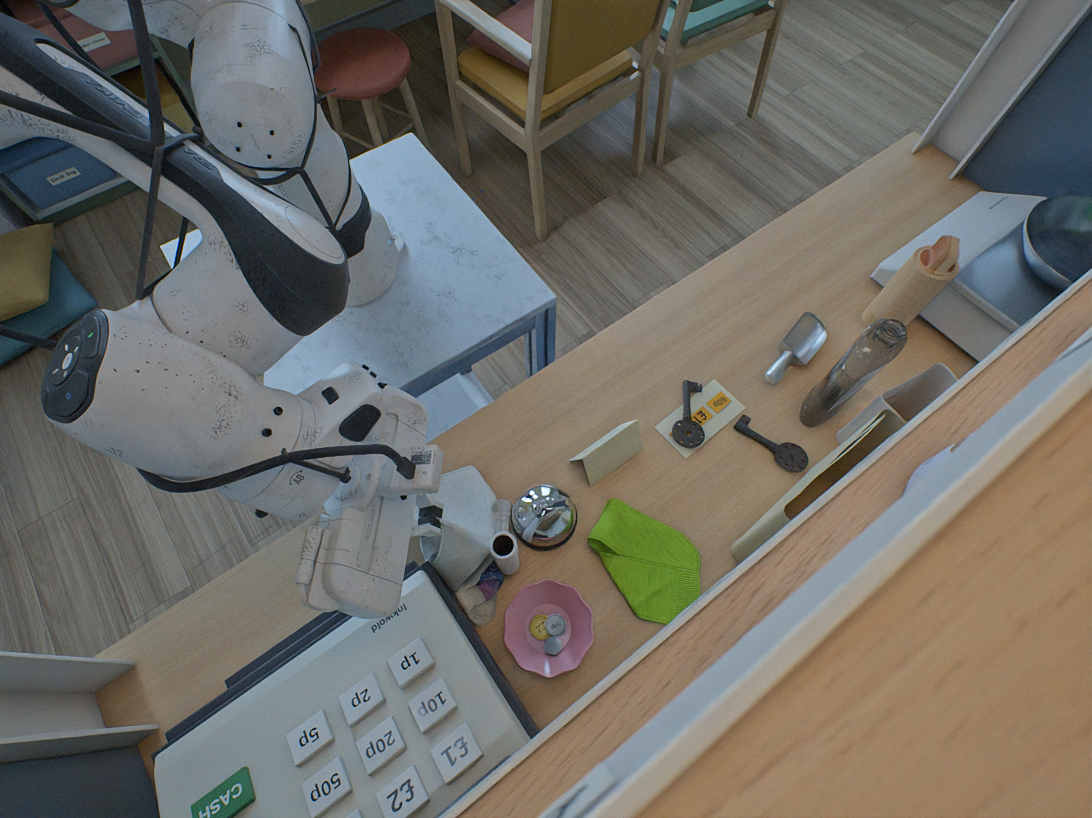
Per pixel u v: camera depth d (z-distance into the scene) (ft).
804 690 0.295
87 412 1.053
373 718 1.674
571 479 2.482
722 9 6.598
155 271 6.918
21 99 1.032
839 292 2.909
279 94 1.713
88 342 1.067
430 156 3.290
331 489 1.395
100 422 1.065
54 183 6.835
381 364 2.667
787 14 9.076
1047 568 0.320
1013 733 0.285
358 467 1.583
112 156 1.149
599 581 2.287
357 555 1.492
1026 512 0.334
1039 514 0.334
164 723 2.086
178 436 1.137
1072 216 2.558
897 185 3.237
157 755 1.746
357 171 3.244
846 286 2.925
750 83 8.328
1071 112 2.719
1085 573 0.318
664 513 2.408
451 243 2.993
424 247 2.983
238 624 2.235
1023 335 1.377
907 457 1.254
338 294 1.382
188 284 1.282
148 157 1.159
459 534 1.906
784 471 2.483
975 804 0.272
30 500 5.637
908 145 3.382
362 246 2.598
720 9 6.596
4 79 1.062
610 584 2.282
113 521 5.529
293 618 2.242
